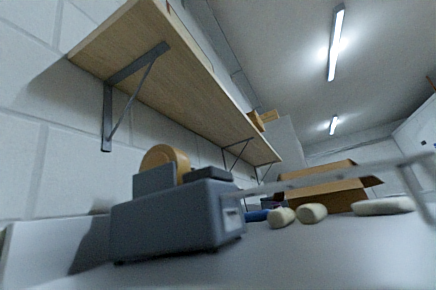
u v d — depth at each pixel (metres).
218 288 0.139
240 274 0.155
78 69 0.514
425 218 0.247
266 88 3.015
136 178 0.408
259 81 2.825
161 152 0.404
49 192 0.379
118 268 0.310
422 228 0.230
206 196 0.285
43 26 0.472
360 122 5.187
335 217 0.515
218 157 1.171
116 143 0.540
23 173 0.356
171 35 0.467
